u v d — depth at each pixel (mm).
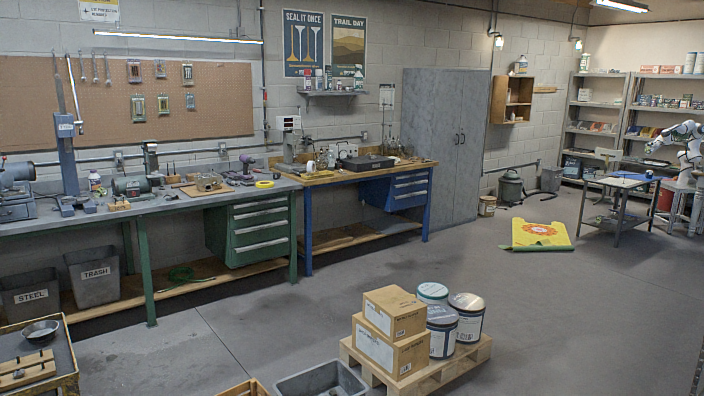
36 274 2987
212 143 3805
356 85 4403
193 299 3529
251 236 3470
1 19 2813
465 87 4879
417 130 4854
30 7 2884
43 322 1665
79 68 3095
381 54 4685
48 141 3080
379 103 4807
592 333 3176
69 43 3050
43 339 1592
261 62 3908
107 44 3185
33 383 1397
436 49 5155
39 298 2828
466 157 5158
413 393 2454
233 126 3858
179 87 3520
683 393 2591
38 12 2914
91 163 3289
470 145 5154
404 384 2404
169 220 3729
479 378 2683
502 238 4975
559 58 6739
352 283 3849
